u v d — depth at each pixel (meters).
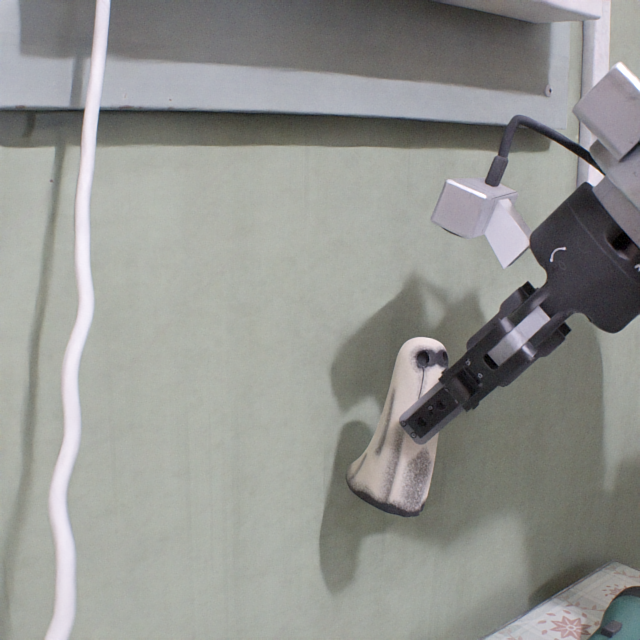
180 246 0.473
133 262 0.455
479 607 0.735
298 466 0.561
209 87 0.440
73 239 0.430
